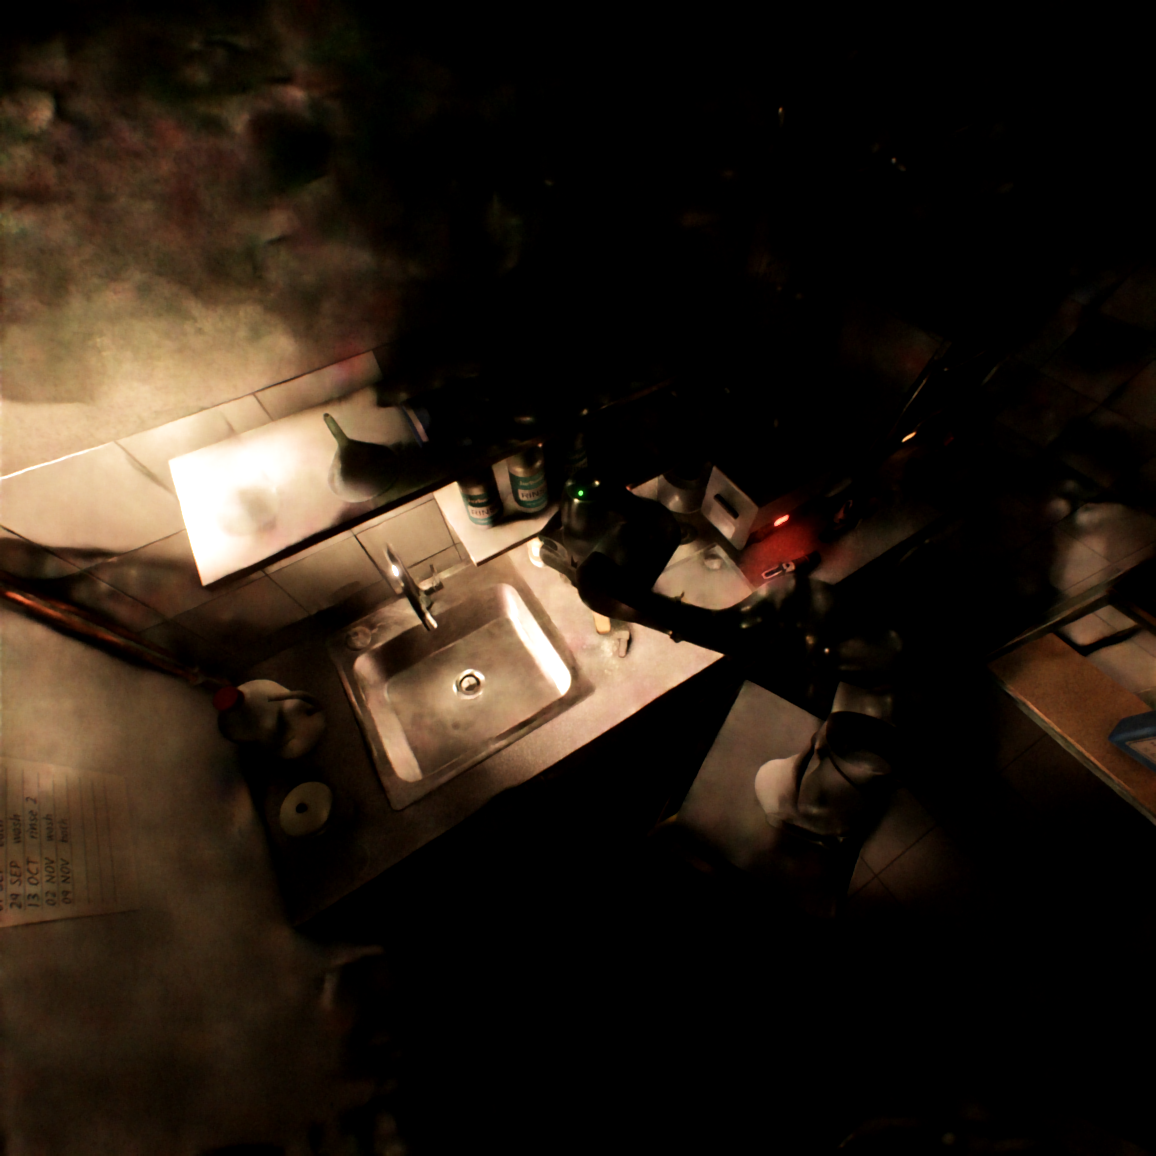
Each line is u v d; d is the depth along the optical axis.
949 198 1.387
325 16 0.562
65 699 0.792
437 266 0.806
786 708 1.324
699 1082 1.539
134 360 0.692
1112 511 1.673
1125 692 1.858
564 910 1.764
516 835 1.888
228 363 0.752
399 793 1.126
